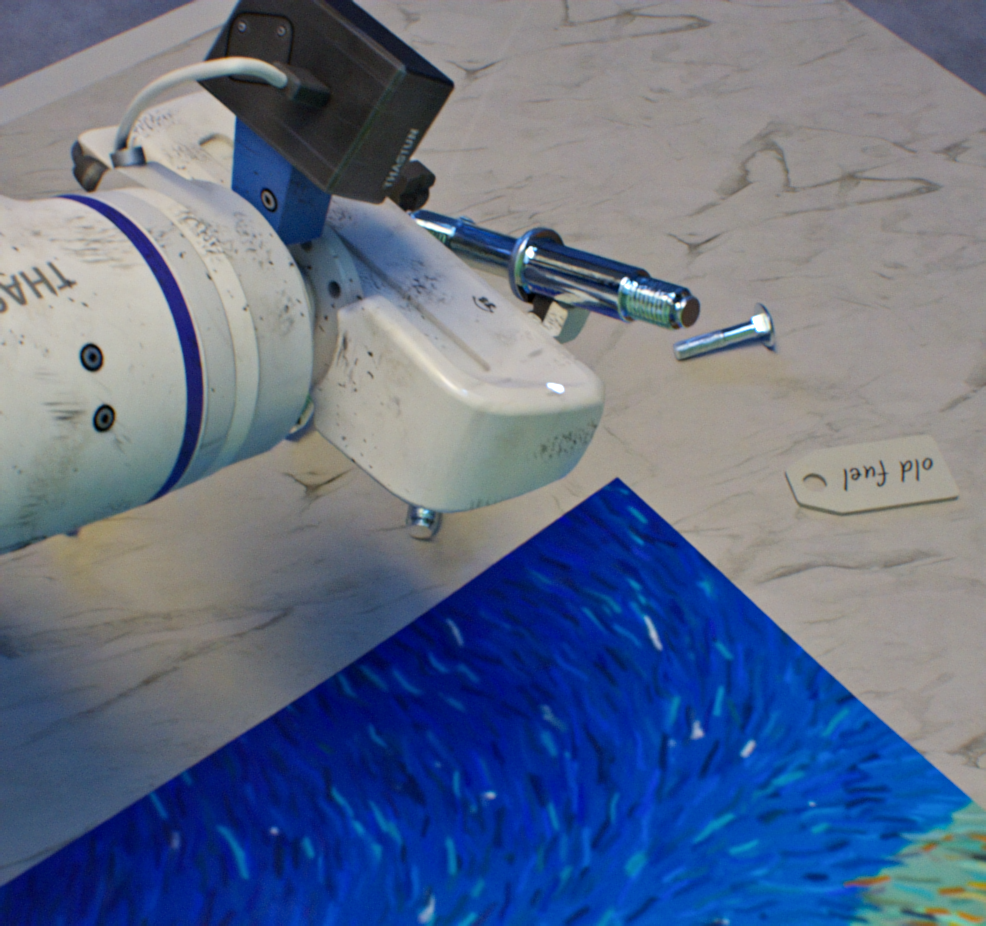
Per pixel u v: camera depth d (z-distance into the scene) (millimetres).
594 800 938
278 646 978
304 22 647
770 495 1066
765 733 969
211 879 895
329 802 925
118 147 686
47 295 600
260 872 899
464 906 897
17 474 589
